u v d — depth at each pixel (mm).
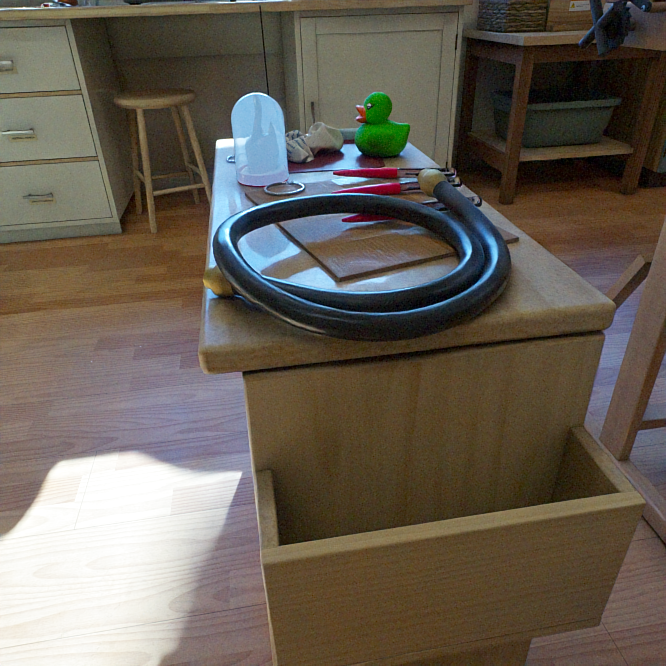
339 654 387
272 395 357
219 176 659
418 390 375
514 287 391
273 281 364
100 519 943
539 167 2754
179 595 818
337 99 1964
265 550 331
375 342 350
